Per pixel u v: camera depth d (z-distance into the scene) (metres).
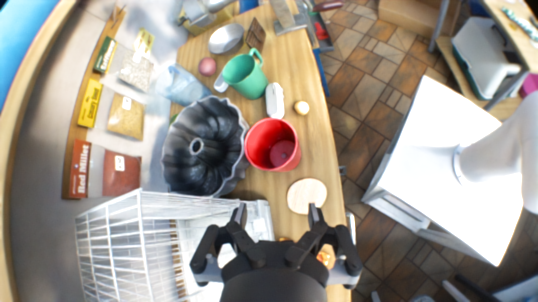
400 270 1.056
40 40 0.091
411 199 0.403
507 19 0.225
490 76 0.547
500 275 0.726
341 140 1.266
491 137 0.216
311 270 0.147
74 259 0.325
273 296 0.101
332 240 0.191
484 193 0.320
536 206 0.107
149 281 0.173
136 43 0.513
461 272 0.877
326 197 0.430
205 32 0.640
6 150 0.082
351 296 1.161
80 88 0.344
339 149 1.268
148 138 0.581
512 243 0.707
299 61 0.478
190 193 0.511
